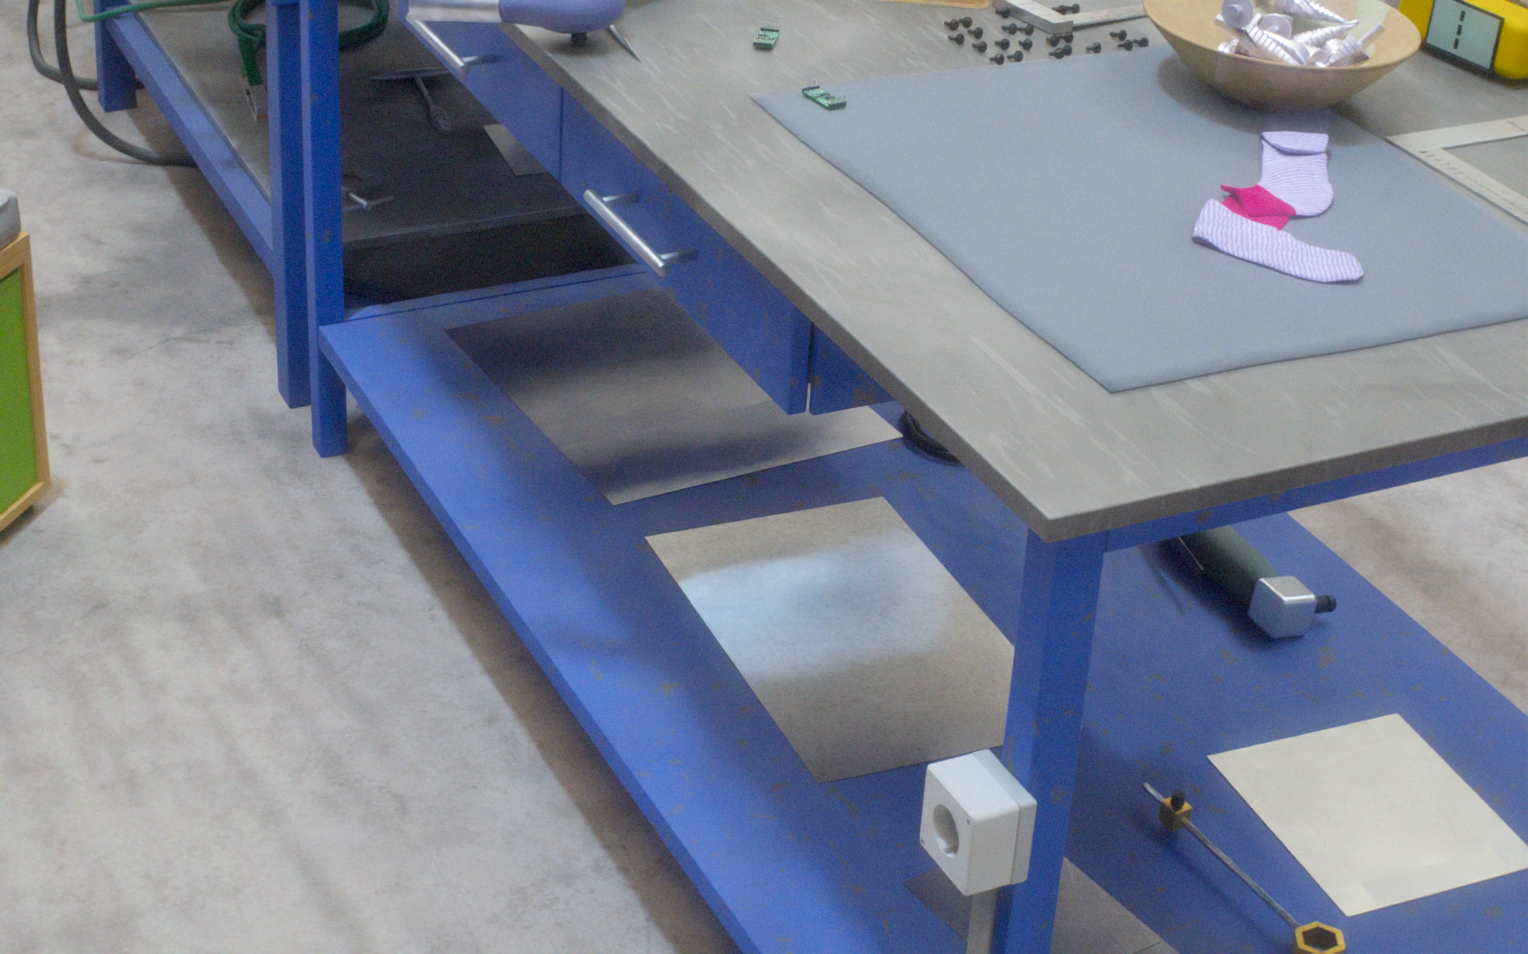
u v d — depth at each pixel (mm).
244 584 3264
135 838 2805
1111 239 2090
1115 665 2838
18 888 2716
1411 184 2231
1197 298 2003
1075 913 2462
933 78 2382
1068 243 2079
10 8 5064
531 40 2432
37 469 3370
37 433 3342
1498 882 2526
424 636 3184
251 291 3986
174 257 4081
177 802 2867
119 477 3478
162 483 3470
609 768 2970
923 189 2157
